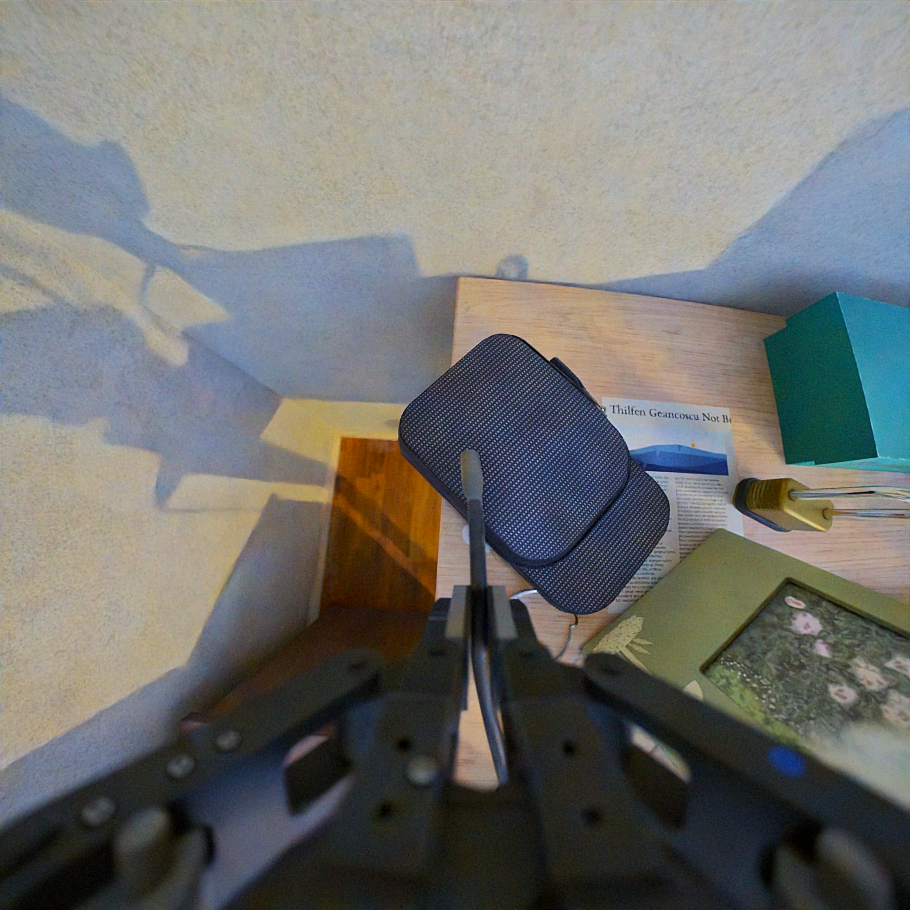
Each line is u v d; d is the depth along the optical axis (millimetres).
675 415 247
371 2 107
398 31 117
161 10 106
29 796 222
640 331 262
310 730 50
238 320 359
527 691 56
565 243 231
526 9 108
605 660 63
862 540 232
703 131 145
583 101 139
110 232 225
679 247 222
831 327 205
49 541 249
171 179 185
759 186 168
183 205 205
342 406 696
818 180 157
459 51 124
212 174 183
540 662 65
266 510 611
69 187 184
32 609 235
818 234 192
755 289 255
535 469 171
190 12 108
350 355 443
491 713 105
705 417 248
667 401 249
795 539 230
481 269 265
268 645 630
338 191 197
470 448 171
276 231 230
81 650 275
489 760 191
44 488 245
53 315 241
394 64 129
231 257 258
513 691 56
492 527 166
